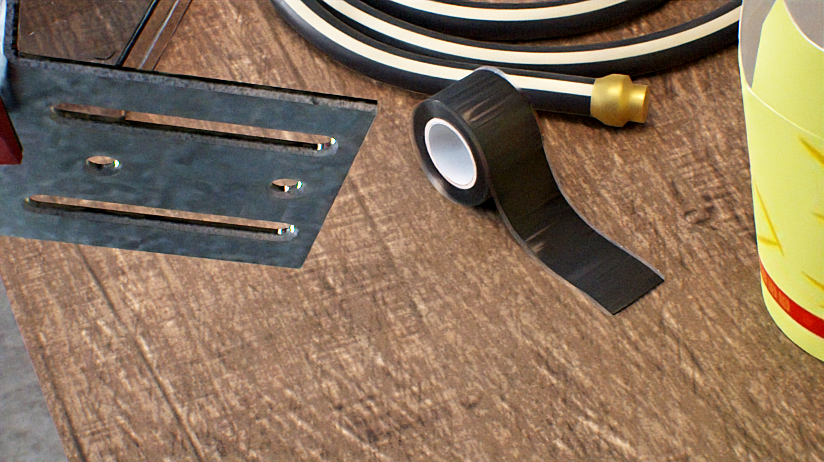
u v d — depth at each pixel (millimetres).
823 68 684
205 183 478
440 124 840
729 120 875
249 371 785
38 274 825
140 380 784
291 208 487
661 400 768
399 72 886
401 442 758
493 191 828
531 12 907
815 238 739
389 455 754
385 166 862
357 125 461
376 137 875
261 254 504
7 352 797
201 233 495
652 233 829
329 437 761
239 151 468
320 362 787
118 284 819
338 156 471
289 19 914
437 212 842
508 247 827
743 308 799
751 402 766
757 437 754
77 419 771
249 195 482
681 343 788
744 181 849
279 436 762
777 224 753
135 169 472
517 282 813
